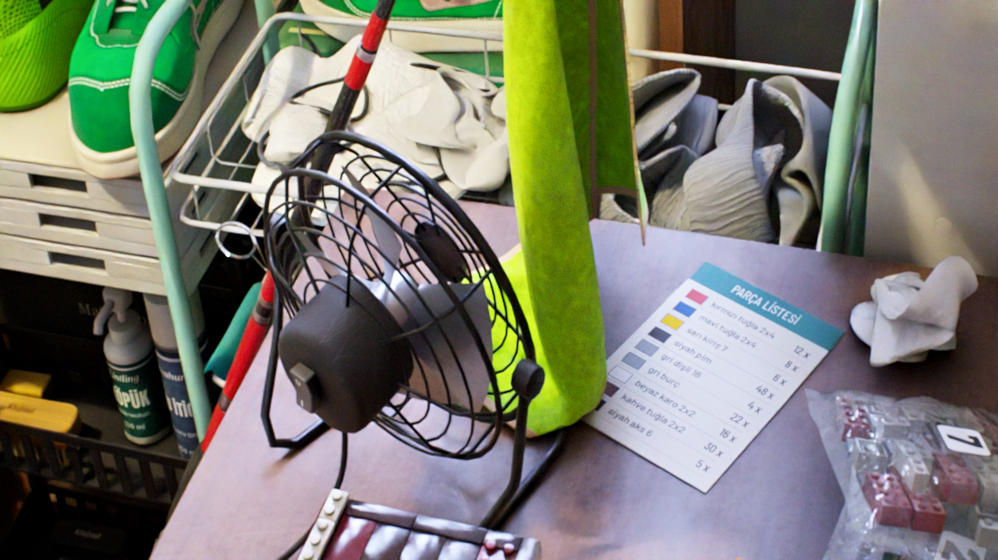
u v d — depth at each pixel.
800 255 1.044
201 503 0.929
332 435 0.960
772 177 1.177
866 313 0.988
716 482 0.912
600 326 0.930
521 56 0.872
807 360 0.973
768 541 0.878
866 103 1.263
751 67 1.280
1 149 1.402
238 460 0.951
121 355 1.608
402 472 0.935
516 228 1.084
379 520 0.704
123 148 1.332
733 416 0.945
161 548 0.906
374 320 0.824
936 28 0.946
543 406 0.954
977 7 0.931
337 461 0.945
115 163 1.333
